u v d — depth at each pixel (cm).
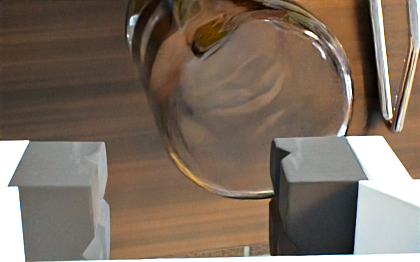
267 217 27.6
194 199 26.7
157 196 26.3
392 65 26.3
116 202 26.1
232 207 27.1
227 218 27.2
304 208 9.0
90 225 9.0
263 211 27.4
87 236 9.0
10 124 24.2
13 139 24.4
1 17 22.9
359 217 9.0
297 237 9.2
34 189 8.8
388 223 8.6
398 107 24.9
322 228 9.1
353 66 26.0
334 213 9.1
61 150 9.8
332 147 9.9
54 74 23.9
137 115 25.0
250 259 5.6
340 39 25.6
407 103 24.8
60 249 9.0
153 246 27.0
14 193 8.7
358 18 25.4
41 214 8.9
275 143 10.0
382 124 27.1
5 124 24.2
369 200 8.8
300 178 9.0
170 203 26.5
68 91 24.2
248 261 5.5
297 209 9.0
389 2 25.4
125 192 26.0
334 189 9.0
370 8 25.0
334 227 9.1
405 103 24.7
